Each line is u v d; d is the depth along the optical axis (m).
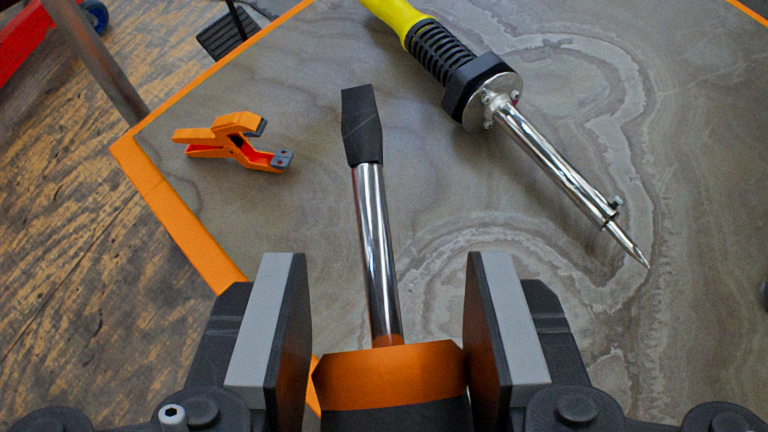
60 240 1.112
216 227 0.423
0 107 1.347
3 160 1.253
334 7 0.510
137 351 0.974
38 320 1.034
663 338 0.336
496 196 0.400
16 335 1.026
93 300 1.035
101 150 1.204
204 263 0.414
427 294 0.375
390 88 0.457
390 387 0.101
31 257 1.106
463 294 0.372
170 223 0.434
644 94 0.419
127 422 0.916
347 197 0.417
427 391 0.101
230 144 0.417
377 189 0.118
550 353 0.089
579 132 0.413
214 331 0.095
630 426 0.074
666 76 0.424
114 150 0.479
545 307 0.099
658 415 0.315
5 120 1.319
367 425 0.100
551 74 0.440
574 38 0.454
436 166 0.418
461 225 0.394
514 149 0.414
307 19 0.508
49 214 1.149
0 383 0.982
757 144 0.385
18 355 1.005
